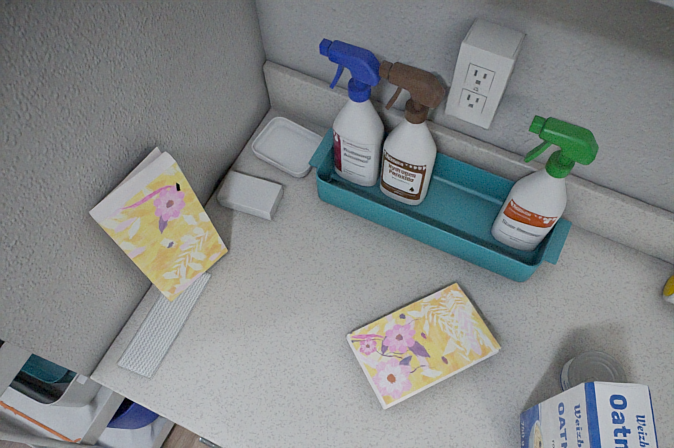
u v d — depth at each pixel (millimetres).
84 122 536
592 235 808
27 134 480
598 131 658
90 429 1112
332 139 809
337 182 842
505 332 755
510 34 585
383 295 777
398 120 782
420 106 639
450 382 730
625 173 698
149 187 611
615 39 545
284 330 759
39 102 477
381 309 769
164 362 744
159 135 658
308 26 722
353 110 692
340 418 714
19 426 1173
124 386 733
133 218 620
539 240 756
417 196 796
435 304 738
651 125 616
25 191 505
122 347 752
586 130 575
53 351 647
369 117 701
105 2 497
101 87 537
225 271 792
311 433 708
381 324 730
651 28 519
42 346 624
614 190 734
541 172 653
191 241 722
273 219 823
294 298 776
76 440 1156
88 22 489
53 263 582
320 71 791
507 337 752
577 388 530
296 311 769
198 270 770
